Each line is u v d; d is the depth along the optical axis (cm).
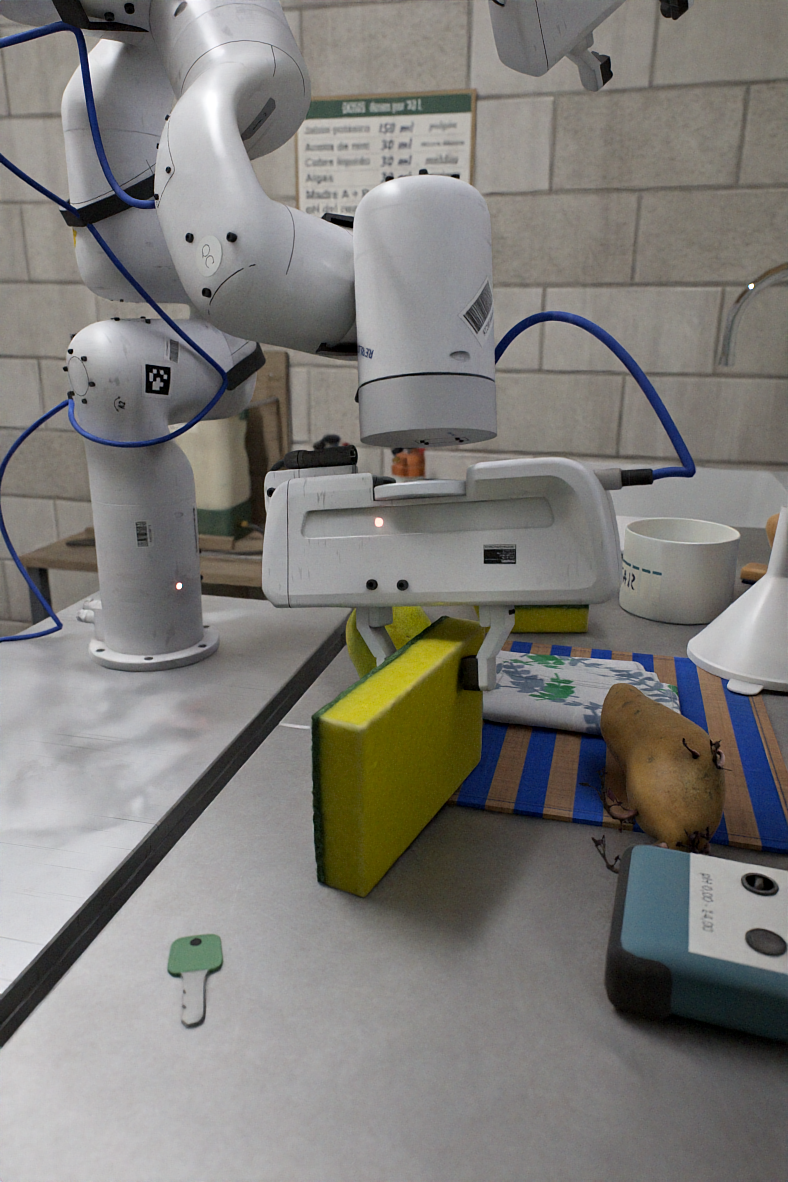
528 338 215.8
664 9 64.6
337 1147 29.9
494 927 40.4
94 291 76.8
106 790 62.7
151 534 81.0
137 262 74.7
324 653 91.6
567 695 61.5
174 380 78.8
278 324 48.4
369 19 205.0
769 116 191.1
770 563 67.9
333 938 39.6
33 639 90.9
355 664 62.8
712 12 188.6
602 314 210.2
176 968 37.5
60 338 247.0
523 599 45.4
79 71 72.0
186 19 54.2
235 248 46.0
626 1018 35.4
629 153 199.5
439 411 45.1
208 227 46.9
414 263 45.0
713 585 78.4
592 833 47.6
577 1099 31.8
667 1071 33.0
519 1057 33.5
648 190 201.0
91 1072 32.8
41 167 234.5
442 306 45.1
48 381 251.7
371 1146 30.0
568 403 217.7
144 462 79.0
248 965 38.0
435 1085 32.3
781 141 191.9
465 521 46.6
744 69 189.9
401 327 45.3
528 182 206.2
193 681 81.0
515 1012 35.6
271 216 46.1
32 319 247.5
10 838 57.1
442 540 46.9
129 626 83.4
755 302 201.5
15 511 266.6
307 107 58.0
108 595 83.6
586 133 200.5
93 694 78.1
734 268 200.6
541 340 215.7
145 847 57.3
